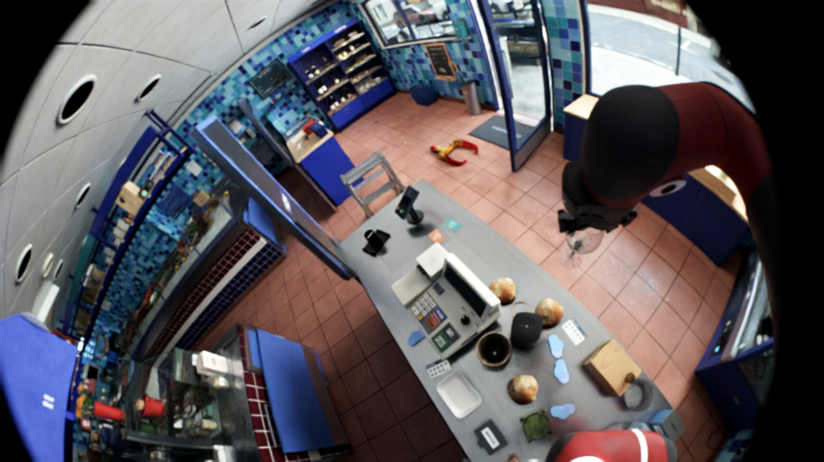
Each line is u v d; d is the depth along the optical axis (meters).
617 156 0.130
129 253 3.583
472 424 0.697
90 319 1.957
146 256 3.870
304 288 2.745
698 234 0.944
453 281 0.822
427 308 0.877
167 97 1.666
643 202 1.381
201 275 2.694
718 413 0.478
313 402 1.603
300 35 3.205
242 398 1.224
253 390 1.281
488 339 0.756
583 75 1.360
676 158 0.097
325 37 3.205
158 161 1.687
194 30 0.886
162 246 3.985
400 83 4.257
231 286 3.055
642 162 0.114
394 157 3.244
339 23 3.307
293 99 4.050
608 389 0.515
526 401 0.624
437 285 0.882
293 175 4.666
